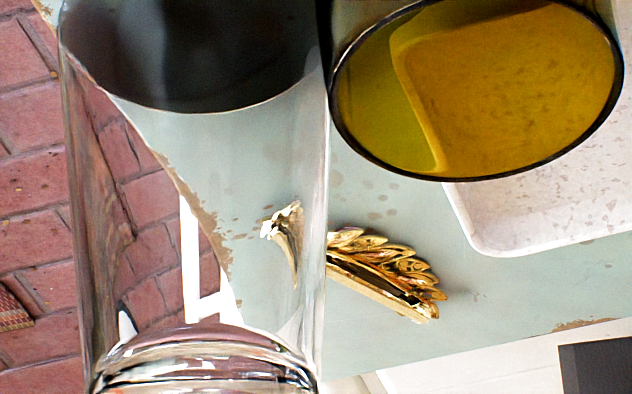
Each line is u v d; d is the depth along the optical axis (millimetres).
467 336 680
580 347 127
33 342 2251
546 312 669
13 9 1734
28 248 2076
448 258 634
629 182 595
